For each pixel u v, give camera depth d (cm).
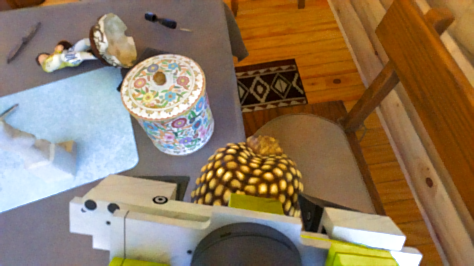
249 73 156.4
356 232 16.2
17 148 40.5
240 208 14.2
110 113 56.0
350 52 160.1
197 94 40.9
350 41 157.9
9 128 38.5
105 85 59.5
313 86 150.7
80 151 52.2
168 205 15.2
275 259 11.7
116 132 53.8
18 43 67.5
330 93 148.0
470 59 84.5
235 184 22.7
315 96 147.6
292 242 14.0
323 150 78.6
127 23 68.8
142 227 13.9
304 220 21.9
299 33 170.0
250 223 13.6
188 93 40.6
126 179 17.3
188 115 41.5
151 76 42.2
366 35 142.8
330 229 16.6
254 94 149.4
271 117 88.8
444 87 47.8
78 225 16.3
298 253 13.9
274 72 155.8
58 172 47.4
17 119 56.5
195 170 49.5
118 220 13.8
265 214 14.1
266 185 22.9
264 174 23.7
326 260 14.3
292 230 13.8
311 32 169.9
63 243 44.8
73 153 50.9
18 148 40.6
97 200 14.7
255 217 13.7
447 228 102.2
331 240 16.2
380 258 13.4
